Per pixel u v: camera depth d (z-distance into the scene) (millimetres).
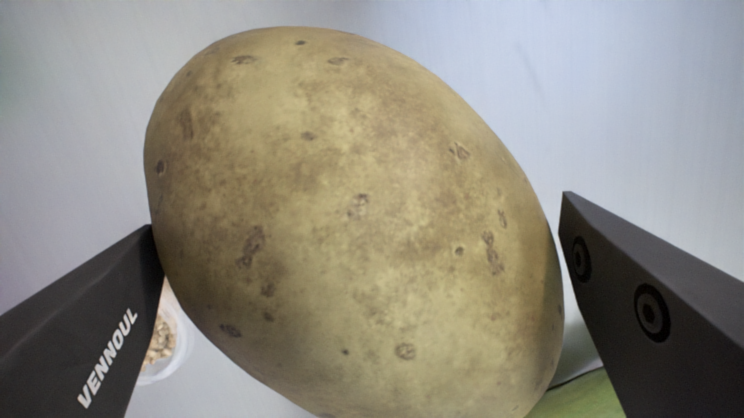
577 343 318
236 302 86
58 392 79
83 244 280
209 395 331
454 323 83
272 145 84
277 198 81
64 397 80
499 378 89
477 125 98
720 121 257
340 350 84
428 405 89
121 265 93
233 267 84
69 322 81
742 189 274
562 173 267
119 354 93
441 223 82
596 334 94
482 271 85
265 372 94
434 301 82
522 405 97
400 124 85
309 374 89
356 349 84
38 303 82
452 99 98
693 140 261
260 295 84
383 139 83
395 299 81
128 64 238
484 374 88
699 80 247
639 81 247
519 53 240
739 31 237
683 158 265
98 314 88
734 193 275
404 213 80
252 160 84
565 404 304
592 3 231
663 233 285
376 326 82
